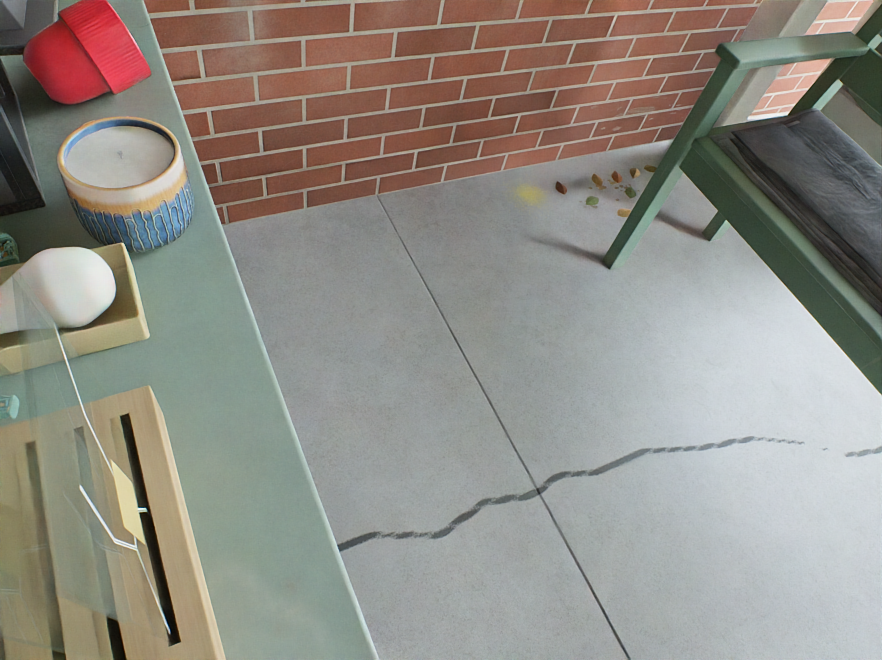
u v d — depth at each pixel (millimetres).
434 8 1249
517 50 1438
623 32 1538
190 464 389
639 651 1091
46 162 512
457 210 1662
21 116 527
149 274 466
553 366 1421
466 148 1643
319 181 1508
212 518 372
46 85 516
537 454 1283
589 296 1567
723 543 1241
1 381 397
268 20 1118
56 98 530
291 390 1267
